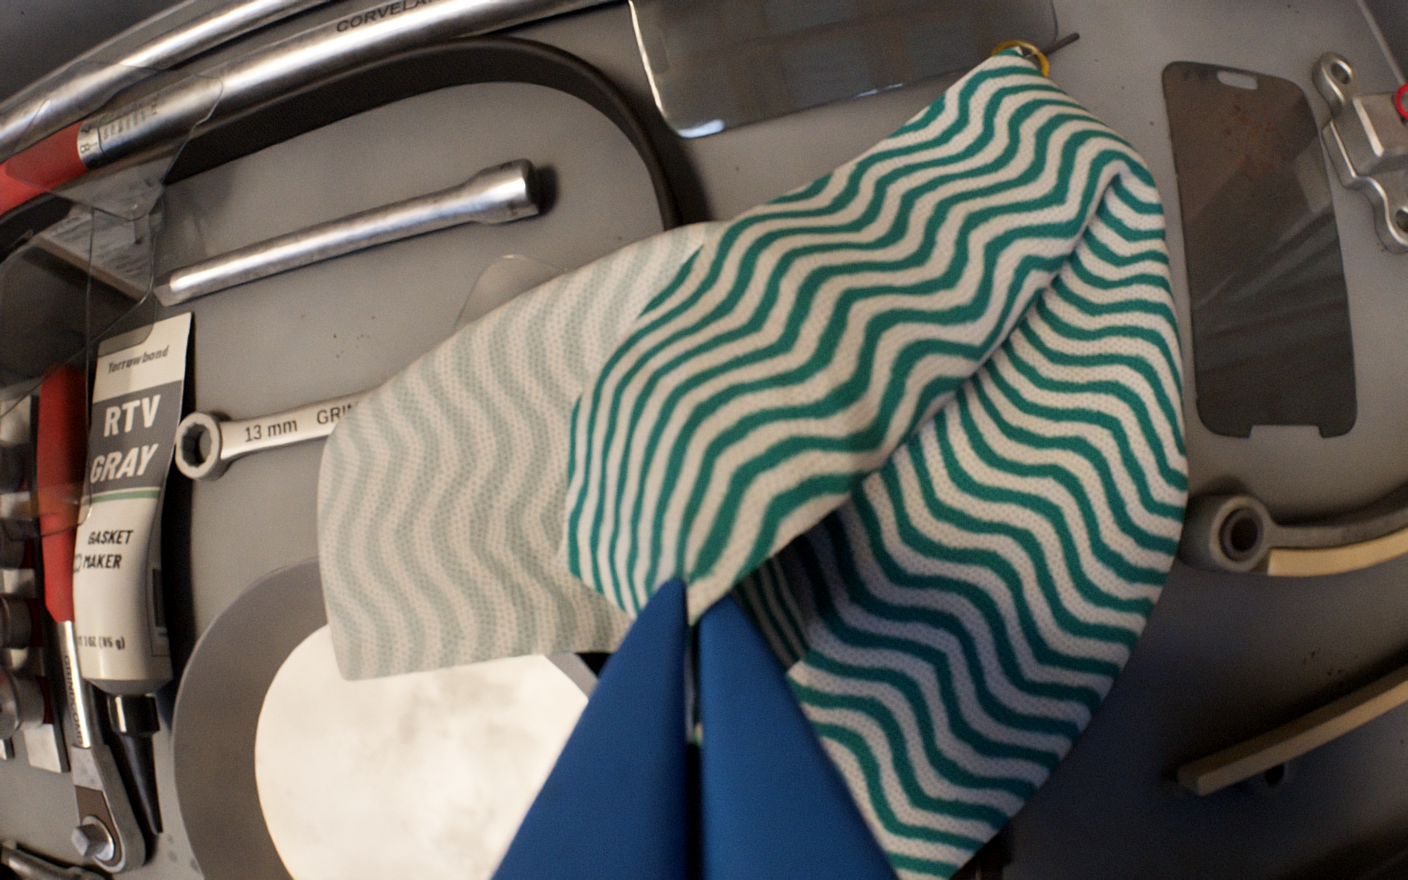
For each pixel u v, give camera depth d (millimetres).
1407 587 195
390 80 267
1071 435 208
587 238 257
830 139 258
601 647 186
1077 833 191
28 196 275
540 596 189
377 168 273
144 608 215
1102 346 217
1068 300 230
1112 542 196
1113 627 189
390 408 204
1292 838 178
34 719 213
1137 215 230
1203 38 256
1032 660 189
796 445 155
